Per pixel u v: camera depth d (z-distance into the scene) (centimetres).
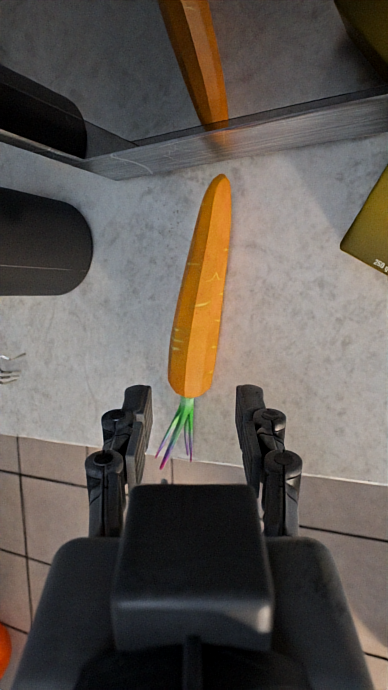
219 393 33.2
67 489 164.5
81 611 11.2
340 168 28.1
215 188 28.9
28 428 41.9
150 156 28.1
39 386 40.8
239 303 31.8
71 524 165.4
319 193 28.8
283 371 30.9
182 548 10.2
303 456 30.9
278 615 11.1
